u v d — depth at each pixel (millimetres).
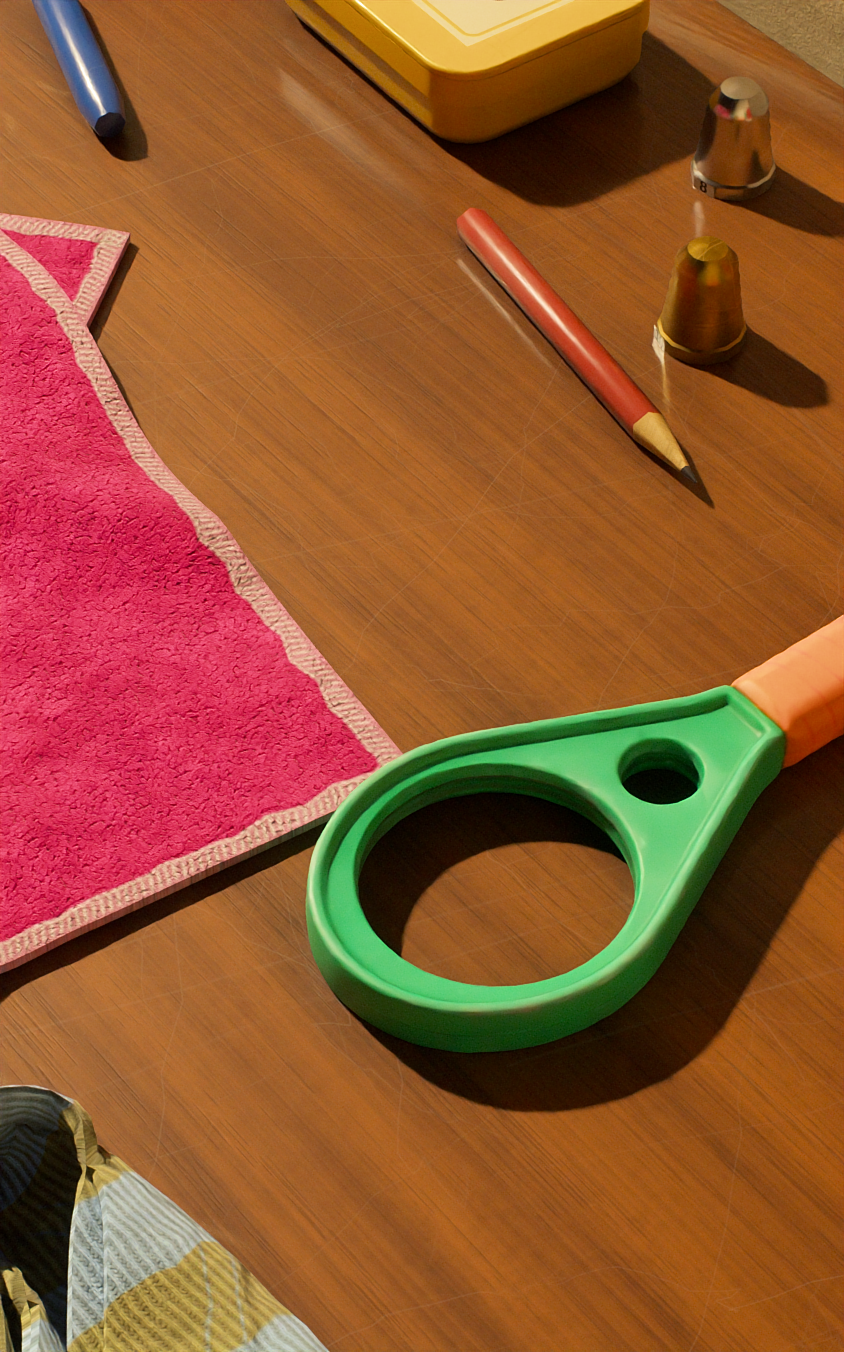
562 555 608
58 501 608
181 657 587
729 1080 525
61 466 615
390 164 689
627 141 693
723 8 727
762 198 680
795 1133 518
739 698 565
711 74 709
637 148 692
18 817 561
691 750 560
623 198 680
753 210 677
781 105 701
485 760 559
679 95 704
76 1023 534
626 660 589
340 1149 517
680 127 697
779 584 602
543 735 562
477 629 595
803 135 694
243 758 570
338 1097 524
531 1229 506
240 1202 510
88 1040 532
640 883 540
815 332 650
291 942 545
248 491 621
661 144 693
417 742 576
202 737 574
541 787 561
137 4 730
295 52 717
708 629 594
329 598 601
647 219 675
